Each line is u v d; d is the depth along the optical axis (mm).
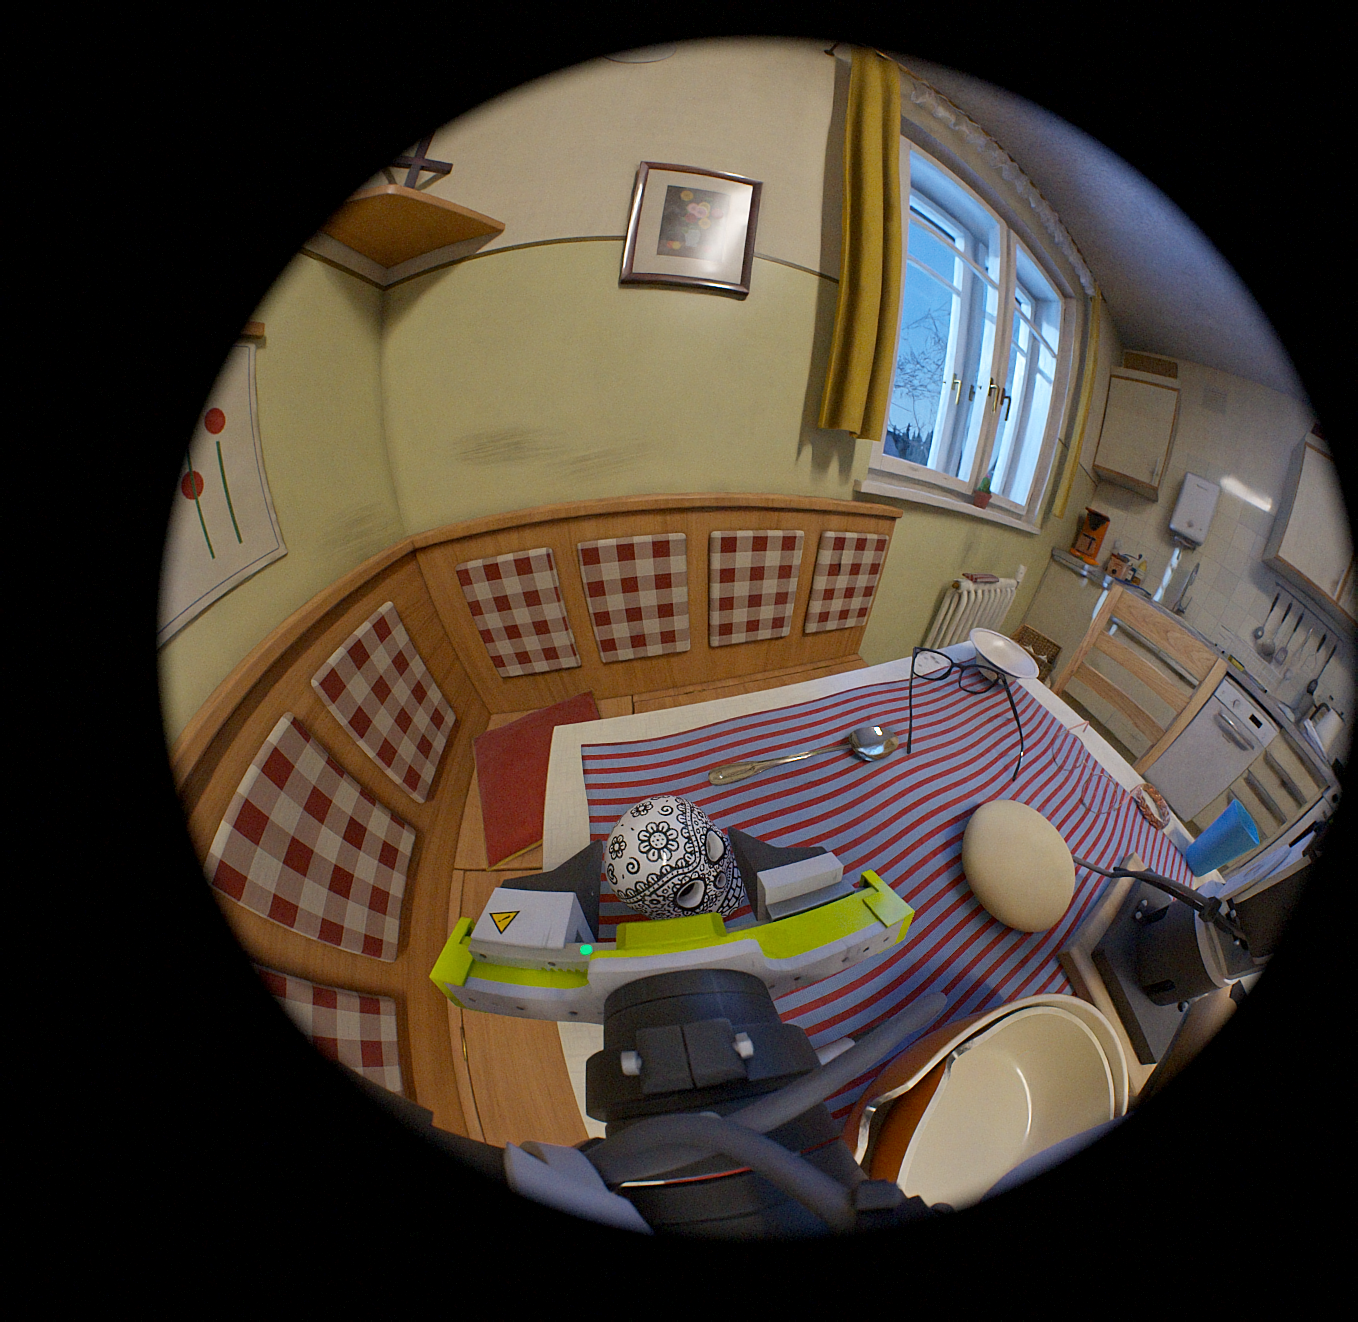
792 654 888
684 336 383
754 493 602
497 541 433
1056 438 833
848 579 773
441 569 401
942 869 181
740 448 552
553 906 73
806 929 85
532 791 410
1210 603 573
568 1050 58
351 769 165
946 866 182
